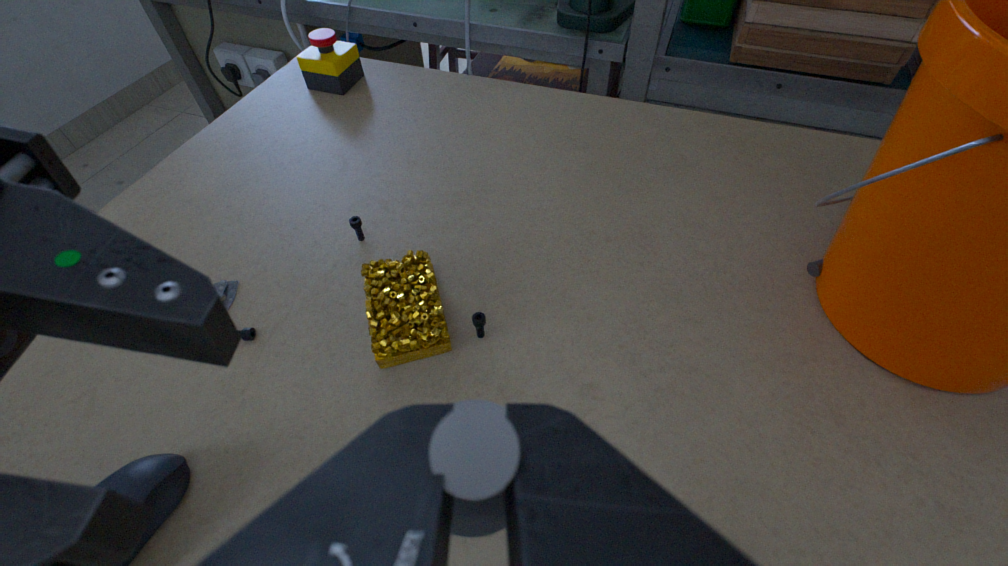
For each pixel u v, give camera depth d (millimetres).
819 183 614
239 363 460
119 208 604
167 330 128
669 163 645
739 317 485
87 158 1874
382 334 440
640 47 781
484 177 632
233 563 63
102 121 1970
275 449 406
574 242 555
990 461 392
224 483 389
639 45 780
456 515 126
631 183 620
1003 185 293
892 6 648
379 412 426
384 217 586
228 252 553
